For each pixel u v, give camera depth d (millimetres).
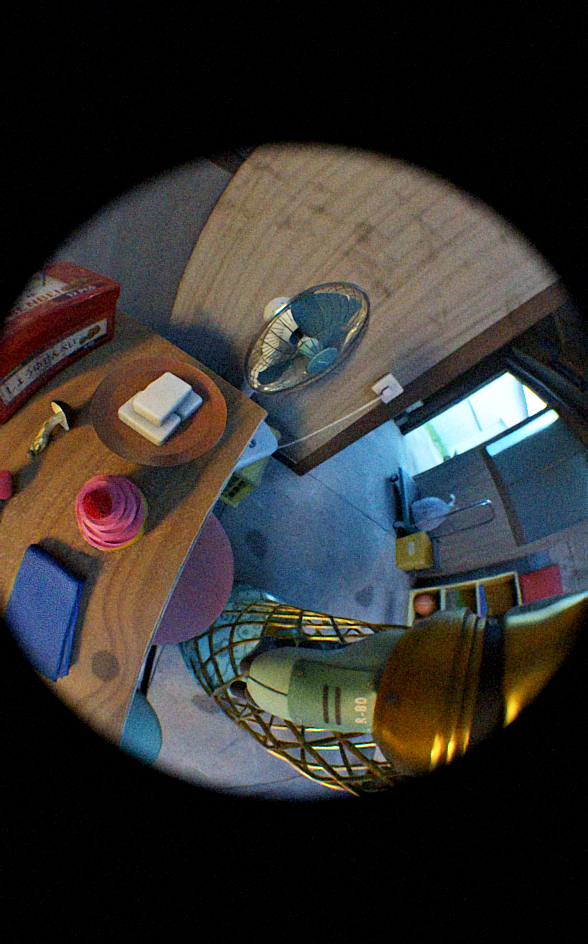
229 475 239
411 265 304
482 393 5493
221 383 288
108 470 146
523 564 803
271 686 58
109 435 145
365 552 1193
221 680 231
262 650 90
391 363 545
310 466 1022
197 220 252
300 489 1072
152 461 165
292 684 55
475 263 220
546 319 834
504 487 1182
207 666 343
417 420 2778
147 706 126
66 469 115
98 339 155
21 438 81
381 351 526
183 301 501
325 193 199
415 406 2713
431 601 1156
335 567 990
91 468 134
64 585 76
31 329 52
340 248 323
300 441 913
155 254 264
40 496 89
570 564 460
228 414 272
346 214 241
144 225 159
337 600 902
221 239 329
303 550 917
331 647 327
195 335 608
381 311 434
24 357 61
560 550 575
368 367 580
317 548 973
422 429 4969
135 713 103
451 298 328
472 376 2096
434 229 200
